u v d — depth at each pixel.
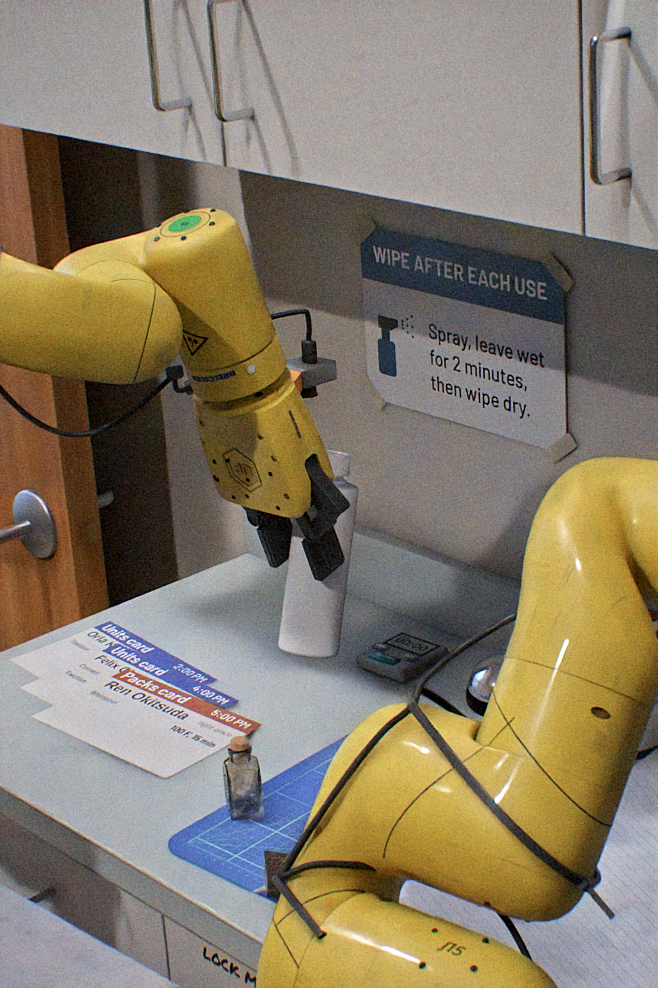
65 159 2.484
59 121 1.893
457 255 2.018
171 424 2.482
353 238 2.125
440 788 1.079
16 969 1.612
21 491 2.390
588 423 1.957
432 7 1.494
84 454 2.334
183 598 2.292
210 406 1.562
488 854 1.058
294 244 2.207
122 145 1.830
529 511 2.055
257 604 2.265
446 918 1.668
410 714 1.126
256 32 1.648
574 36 1.402
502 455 2.060
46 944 1.642
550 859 1.051
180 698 2.056
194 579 2.339
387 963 1.064
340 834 1.113
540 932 1.642
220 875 1.747
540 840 1.054
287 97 1.643
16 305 1.400
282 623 1.667
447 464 2.126
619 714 1.071
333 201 2.139
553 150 1.447
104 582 2.398
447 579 2.143
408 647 2.104
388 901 1.116
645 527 1.130
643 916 1.654
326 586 1.648
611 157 1.409
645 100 1.372
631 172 1.398
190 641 2.187
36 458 2.352
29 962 1.620
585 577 1.085
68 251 2.253
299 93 1.631
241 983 1.746
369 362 2.165
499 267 1.979
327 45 1.590
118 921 1.880
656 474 1.149
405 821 1.088
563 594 1.085
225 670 2.117
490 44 1.462
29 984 1.592
